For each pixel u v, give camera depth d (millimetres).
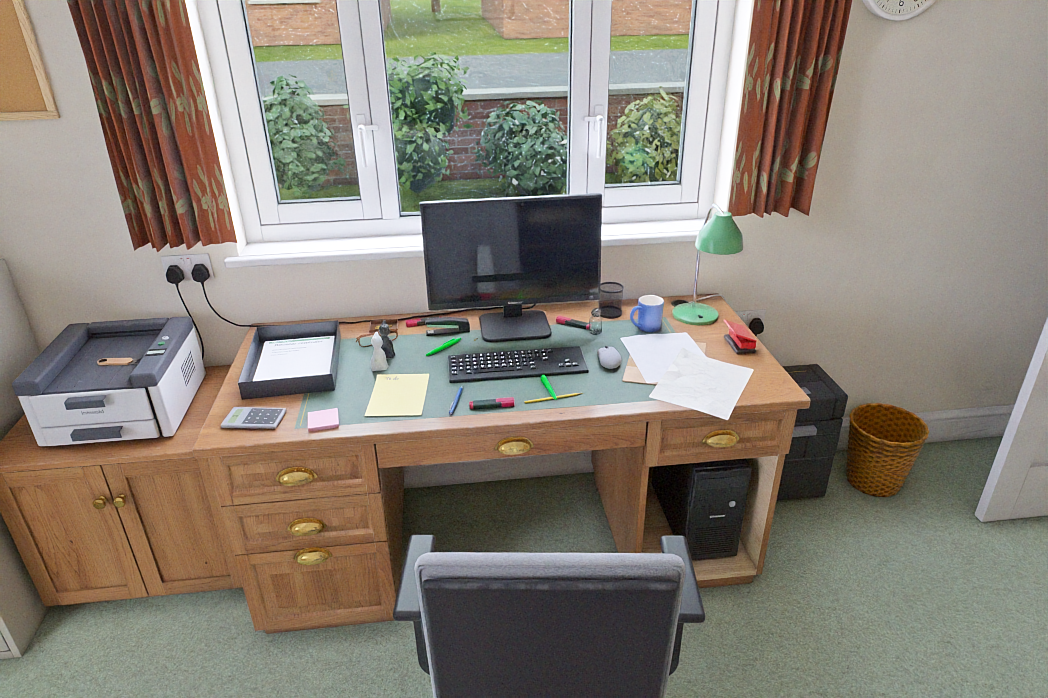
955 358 2834
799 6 2035
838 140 2354
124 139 1998
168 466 2042
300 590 2070
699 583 2323
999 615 2224
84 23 1884
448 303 2225
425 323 2276
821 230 2501
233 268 2318
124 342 2211
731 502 2200
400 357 2170
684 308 2395
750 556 2323
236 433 1837
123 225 2213
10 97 2001
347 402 1956
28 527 2092
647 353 2158
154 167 2044
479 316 2408
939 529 2555
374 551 2032
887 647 2128
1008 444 2422
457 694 1277
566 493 2755
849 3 2049
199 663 2116
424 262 2166
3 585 2081
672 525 2410
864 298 2653
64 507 2075
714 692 2008
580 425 1884
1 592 2070
